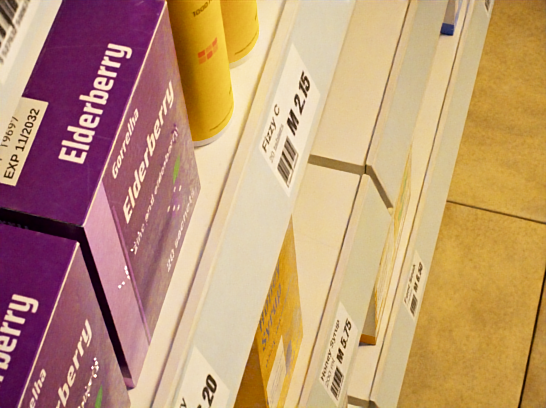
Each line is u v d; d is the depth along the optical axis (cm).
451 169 121.5
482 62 141.7
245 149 50.9
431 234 117.5
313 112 55.4
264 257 51.9
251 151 51.1
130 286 43.9
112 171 40.2
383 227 83.9
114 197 40.8
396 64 86.0
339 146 83.5
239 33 51.6
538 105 138.6
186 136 47.3
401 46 86.6
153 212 44.9
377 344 110.3
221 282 49.2
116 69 41.2
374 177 83.3
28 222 39.4
